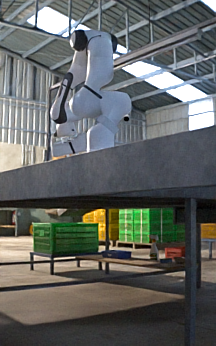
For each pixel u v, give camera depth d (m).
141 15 9.393
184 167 0.947
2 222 11.705
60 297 3.037
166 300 2.911
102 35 1.892
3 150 11.905
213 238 5.077
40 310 2.593
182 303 2.793
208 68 11.647
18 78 12.515
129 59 3.238
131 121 15.182
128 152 1.116
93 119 14.155
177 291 3.254
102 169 1.208
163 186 1.000
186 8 9.113
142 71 12.529
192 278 1.538
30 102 12.711
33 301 2.869
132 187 1.094
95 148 1.748
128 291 3.295
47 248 4.327
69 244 4.386
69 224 4.411
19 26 7.418
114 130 1.778
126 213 8.442
